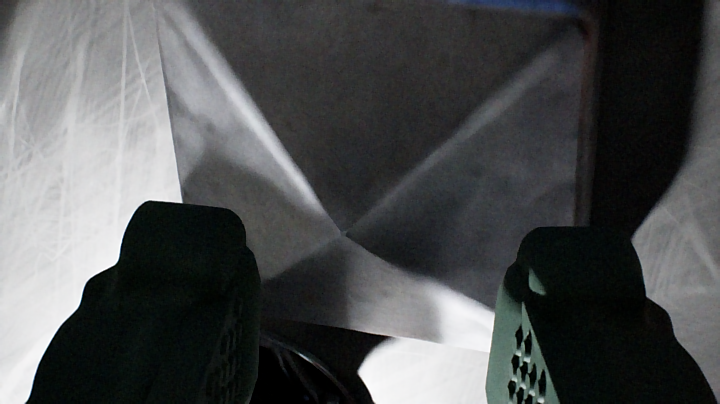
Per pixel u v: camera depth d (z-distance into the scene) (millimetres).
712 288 233
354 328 243
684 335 241
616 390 155
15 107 254
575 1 194
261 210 221
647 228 229
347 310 236
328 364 272
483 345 235
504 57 197
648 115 216
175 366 154
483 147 203
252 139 213
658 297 238
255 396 279
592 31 194
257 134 211
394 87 202
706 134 215
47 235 273
